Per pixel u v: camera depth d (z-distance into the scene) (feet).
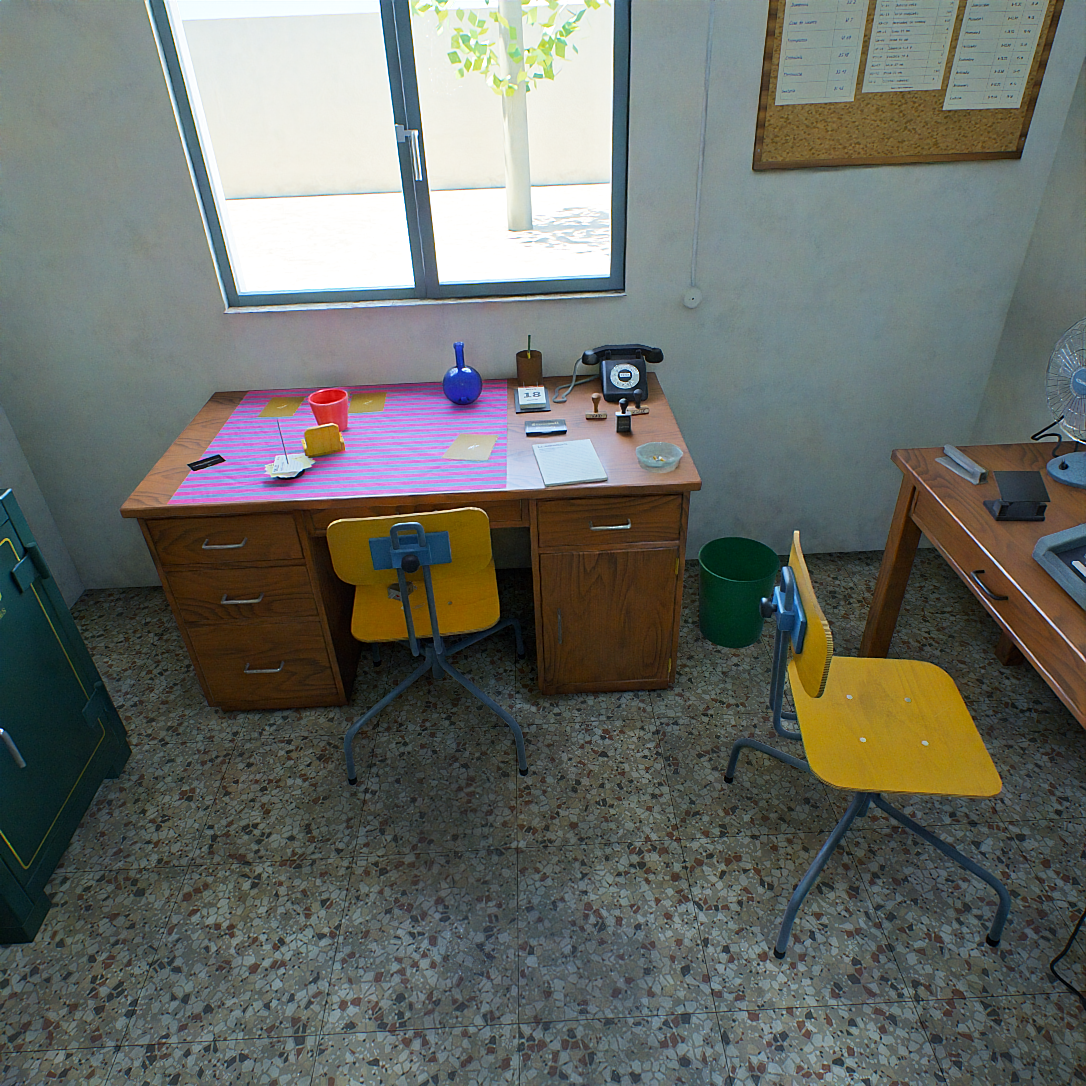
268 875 6.074
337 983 5.363
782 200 7.223
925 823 6.264
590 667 7.257
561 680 7.334
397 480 6.271
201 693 7.799
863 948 5.441
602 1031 5.049
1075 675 4.689
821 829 6.250
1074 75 6.748
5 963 5.560
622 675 7.328
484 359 7.963
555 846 6.203
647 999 5.205
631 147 6.929
